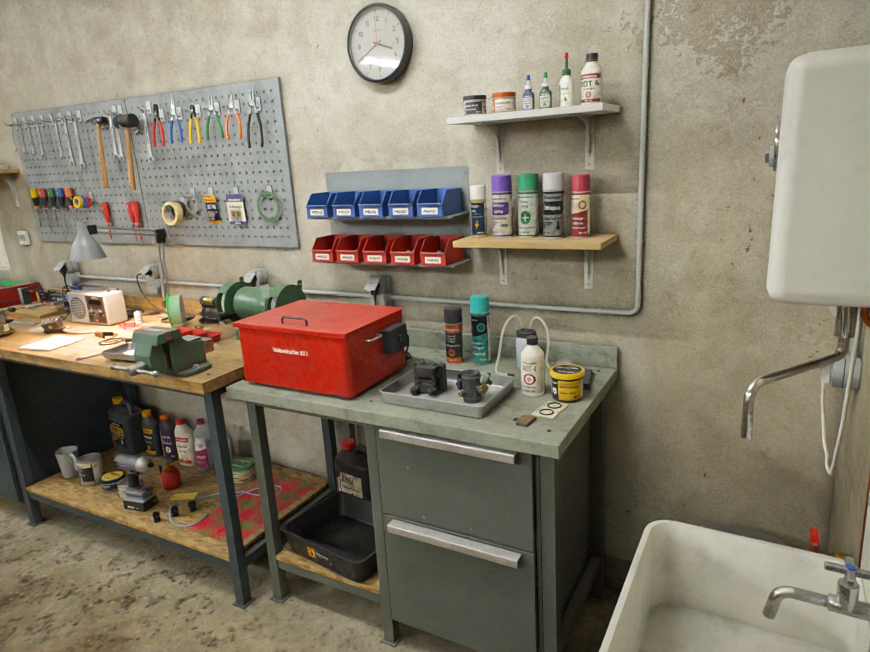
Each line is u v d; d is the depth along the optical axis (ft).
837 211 3.076
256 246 8.817
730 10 5.453
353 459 8.035
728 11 5.462
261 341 6.600
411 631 7.023
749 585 3.909
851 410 5.116
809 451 6.048
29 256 11.705
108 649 7.073
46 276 11.610
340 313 6.825
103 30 9.234
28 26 10.014
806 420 5.990
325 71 7.582
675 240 6.137
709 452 6.511
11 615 7.740
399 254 7.128
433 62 6.881
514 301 7.143
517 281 7.062
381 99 7.309
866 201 3.012
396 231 7.668
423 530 6.077
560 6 6.105
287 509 8.423
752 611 3.943
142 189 9.661
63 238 10.974
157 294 10.213
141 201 9.744
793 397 5.992
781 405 6.061
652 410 6.688
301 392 6.560
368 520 7.928
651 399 6.662
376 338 6.347
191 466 9.820
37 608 7.827
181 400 10.629
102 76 9.500
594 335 6.785
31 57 10.179
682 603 4.159
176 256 9.752
